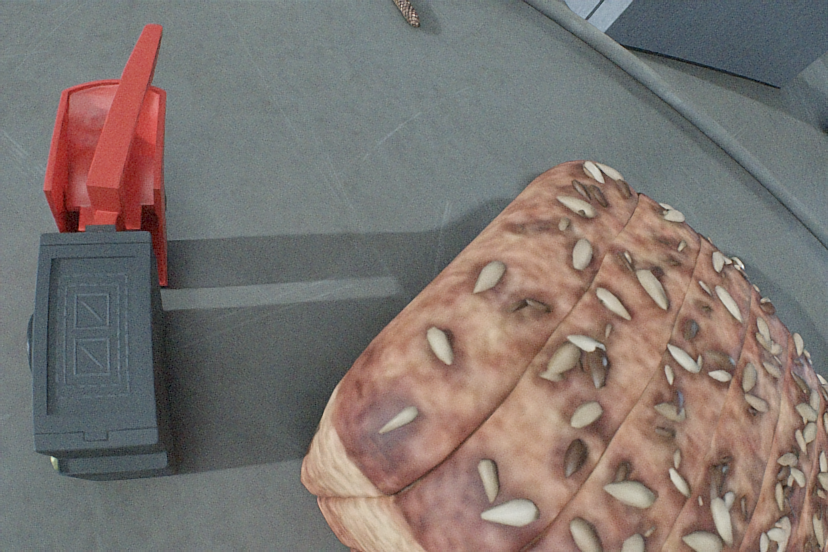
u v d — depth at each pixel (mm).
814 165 407
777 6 294
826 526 80
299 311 146
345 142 177
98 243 79
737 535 69
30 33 140
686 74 334
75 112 91
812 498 81
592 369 78
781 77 421
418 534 72
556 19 254
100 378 72
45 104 134
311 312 147
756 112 377
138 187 102
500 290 84
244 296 140
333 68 189
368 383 79
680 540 66
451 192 187
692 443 74
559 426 73
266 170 159
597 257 93
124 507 106
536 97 235
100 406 70
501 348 79
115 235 81
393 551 85
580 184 103
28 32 139
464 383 75
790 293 278
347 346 148
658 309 88
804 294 288
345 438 78
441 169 190
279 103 172
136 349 76
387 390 76
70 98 90
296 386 137
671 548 65
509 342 79
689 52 329
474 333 79
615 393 76
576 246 92
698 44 321
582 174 109
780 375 89
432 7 232
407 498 74
